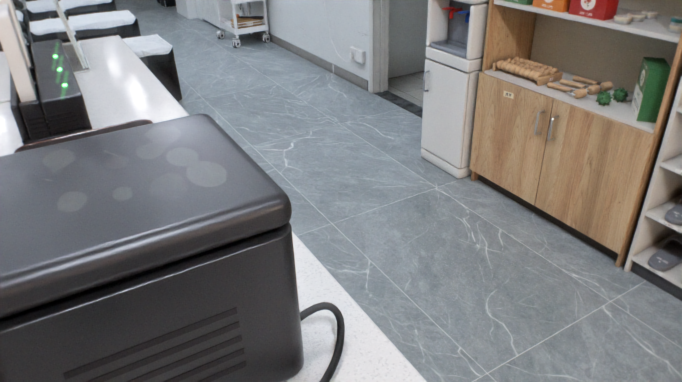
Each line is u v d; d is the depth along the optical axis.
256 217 0.227
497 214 2.358
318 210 2.420
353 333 0.320
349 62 4.005
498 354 1.643
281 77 4.207
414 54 4.165
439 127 2.662
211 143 0.282
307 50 4.592
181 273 0.219
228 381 0.260
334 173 2.737
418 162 2.829
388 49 3.724
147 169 0.257
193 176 0.249
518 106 2.206
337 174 2.727
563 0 1.925
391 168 2.774
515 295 1.882
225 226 0.221
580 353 1.637
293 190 2.589
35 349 0.199
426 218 2.342
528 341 1.688
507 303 1.847
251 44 5.176
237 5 5.650
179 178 0.248
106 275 0.201
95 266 0.198
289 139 3.131
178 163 0.262
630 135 1.793
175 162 0.263
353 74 3.988
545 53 2.389
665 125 1.729
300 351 0.281
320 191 2.574
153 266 0.212
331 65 4.256
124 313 0.213
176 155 0.270
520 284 1.935
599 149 1.917
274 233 0.241
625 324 1.742
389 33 3.957
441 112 2.614
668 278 1.833
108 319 0.210
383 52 3.692
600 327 1.733
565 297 1.866
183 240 0.213
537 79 2.137
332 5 3.993
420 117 3.396
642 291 1.883
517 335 1.712
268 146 3.050
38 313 0.196
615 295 1.869
